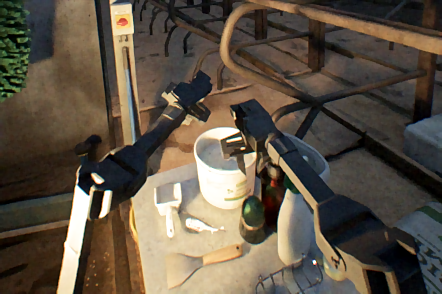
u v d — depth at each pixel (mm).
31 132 2260
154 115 2457
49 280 1419
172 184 983
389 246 365
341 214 426
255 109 635
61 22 2218
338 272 678
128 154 557
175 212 874
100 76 2385
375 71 3049
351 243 386
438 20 1999
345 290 658
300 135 1729
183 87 696
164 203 851
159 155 1967
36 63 2199
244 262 728
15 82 1284
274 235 792
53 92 2273
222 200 873
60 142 2350
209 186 883
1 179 2101
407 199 1532
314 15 1002
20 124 2223
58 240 1622
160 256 752
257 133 574
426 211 1195
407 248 357
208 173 872
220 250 743
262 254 744
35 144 2283
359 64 3249
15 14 1243
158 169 1836
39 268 1480
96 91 2392
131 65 1479
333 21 922
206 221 844
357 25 838
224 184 856
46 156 2323
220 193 868
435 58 2052
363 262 346
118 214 1567
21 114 2215
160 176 1024
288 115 2352
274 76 2931
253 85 2914
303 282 678
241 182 863
